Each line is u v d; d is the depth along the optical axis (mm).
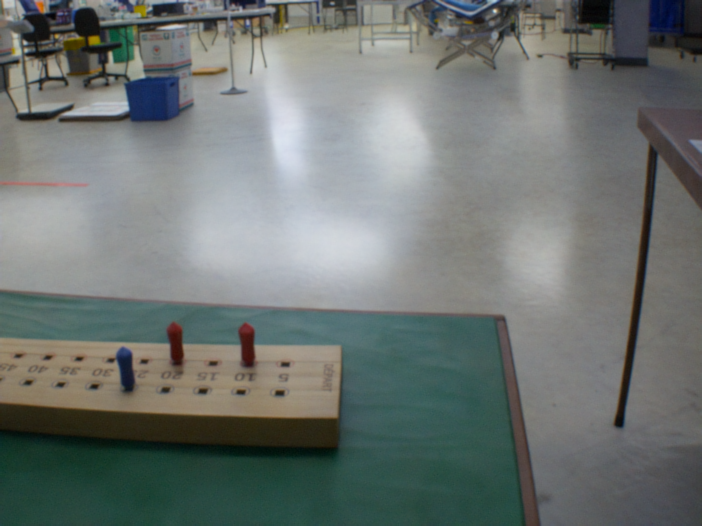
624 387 1481
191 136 5096
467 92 6323
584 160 3812
